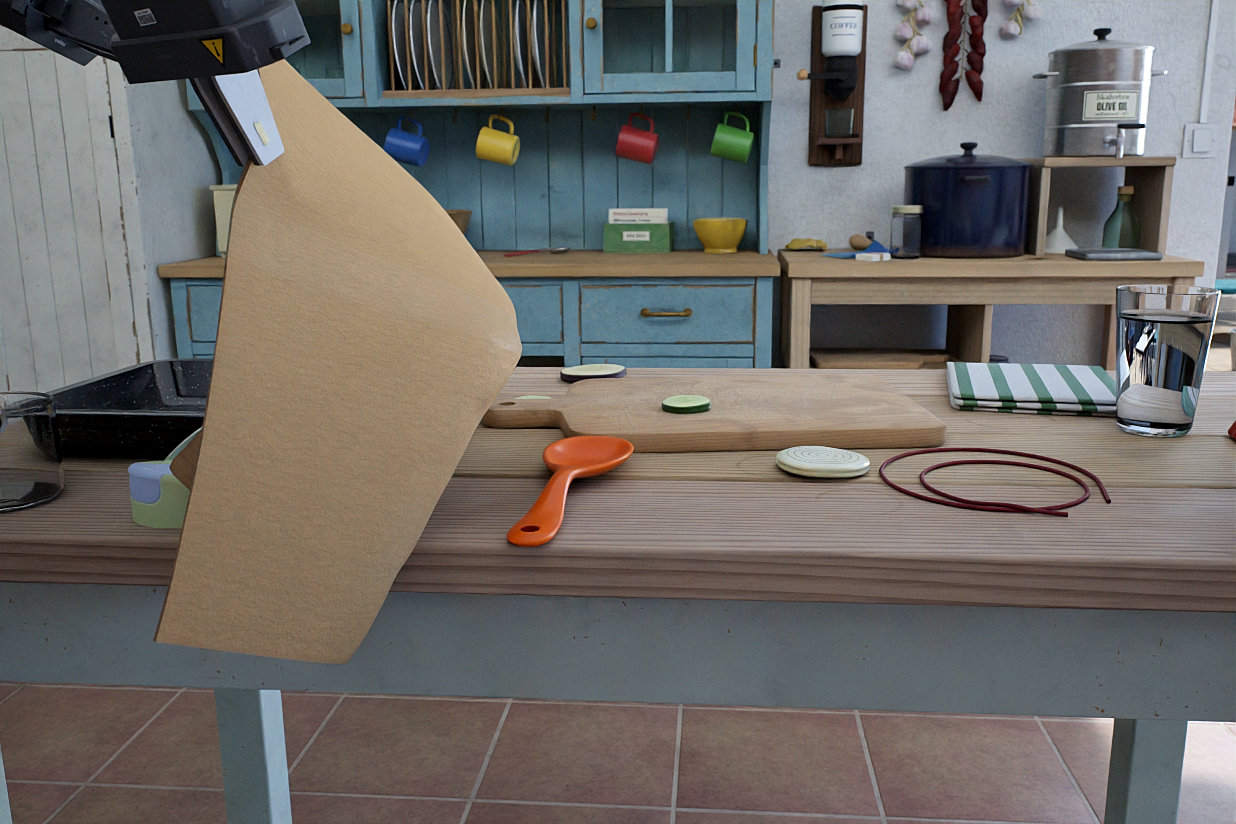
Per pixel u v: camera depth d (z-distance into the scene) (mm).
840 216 2842
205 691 2290
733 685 707
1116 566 628
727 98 2530
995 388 1040
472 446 899
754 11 2481
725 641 701
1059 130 2535
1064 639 680
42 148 2467
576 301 2490
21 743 2085
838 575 645
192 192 2724
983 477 793
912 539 664
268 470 560
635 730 2110
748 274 2421
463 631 716
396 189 768
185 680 743
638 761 1999
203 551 529
